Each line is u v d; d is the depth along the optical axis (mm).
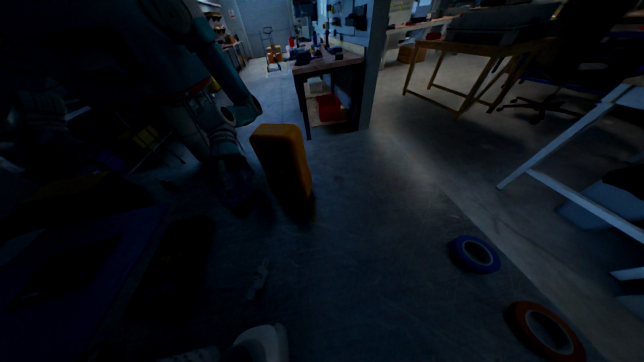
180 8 410
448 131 1904
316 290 275
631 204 820
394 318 239
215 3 6425
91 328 275
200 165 587
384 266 288
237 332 249
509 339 211
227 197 332
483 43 1619
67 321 287
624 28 1613
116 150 2170
